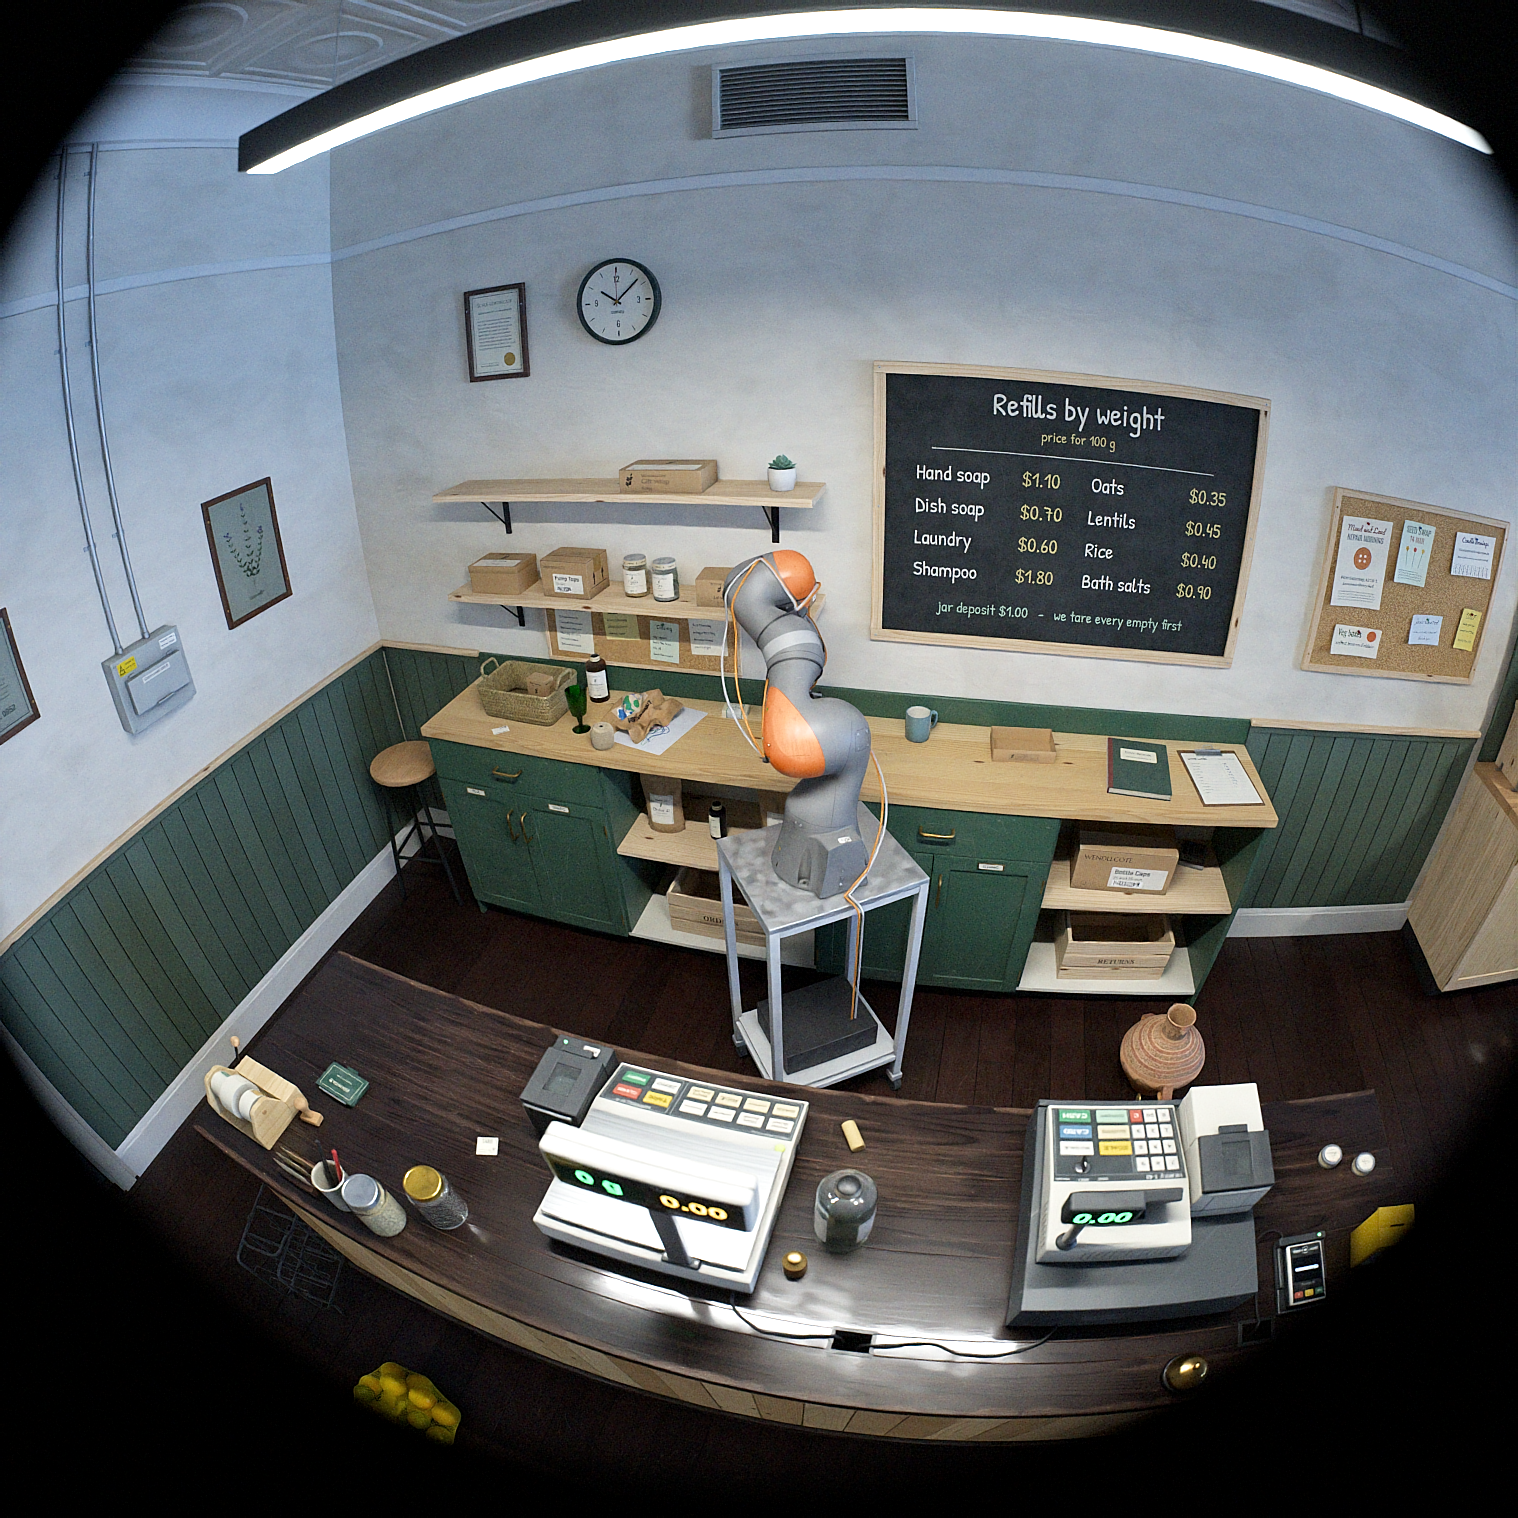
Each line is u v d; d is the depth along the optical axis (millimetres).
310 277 2317
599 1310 852
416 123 2104
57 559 1468
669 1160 735
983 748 2398
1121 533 2153
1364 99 425
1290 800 2333
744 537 2475
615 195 2083
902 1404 685
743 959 2752
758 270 2116
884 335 2112
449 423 2563
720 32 558
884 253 2011
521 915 2976
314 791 2661
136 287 1549
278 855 2445
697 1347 799
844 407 2229
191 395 1900
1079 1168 927
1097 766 2263
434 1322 1318
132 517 1742
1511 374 1515
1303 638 2117
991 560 2293
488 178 2153
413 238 2277
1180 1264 755
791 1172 1128
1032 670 2414
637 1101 1184
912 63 1715
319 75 1729
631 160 2044
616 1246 902
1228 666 2206
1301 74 431
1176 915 2624
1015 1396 667
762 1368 763
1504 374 1527
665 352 2286
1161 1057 1914
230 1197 1509
